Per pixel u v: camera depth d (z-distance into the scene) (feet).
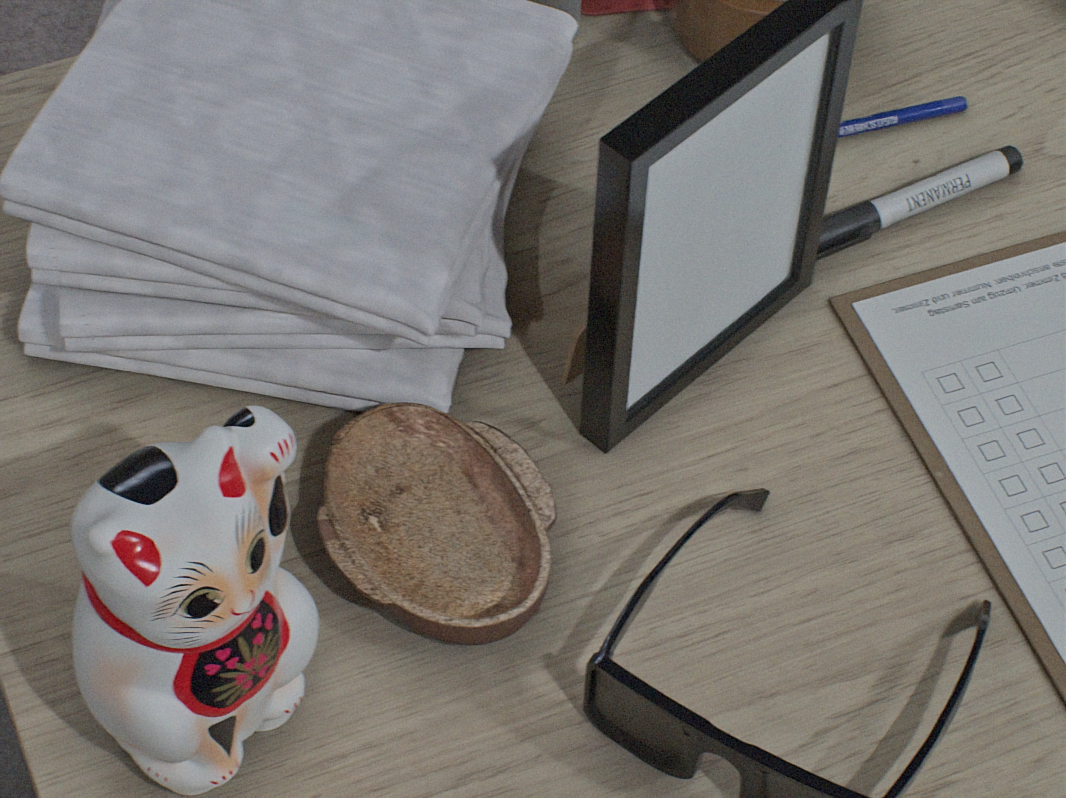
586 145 3.967
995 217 3.890
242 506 2.863
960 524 3.506
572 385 3.656
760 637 3.385
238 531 2.849
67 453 3.554
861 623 3.403
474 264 3.489
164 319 3.512
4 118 3.974
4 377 3.639
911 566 3.466
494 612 3.377
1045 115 4.037
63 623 3.371
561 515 3.506
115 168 3.429
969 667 3.233
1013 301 3.763
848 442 3.601
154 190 3.409
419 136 3.516
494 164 3.506
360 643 3.363
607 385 3.449
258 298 3.471
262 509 2.966
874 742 3.285
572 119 4.003
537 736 3.278
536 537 3.377
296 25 3.637
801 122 3.441
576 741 3.275
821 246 3.793
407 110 3.546
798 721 3.303
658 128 3.104
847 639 3.386
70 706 3.289
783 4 3.254
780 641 3.382
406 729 3.280
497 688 3.324
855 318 3.737
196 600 2.833
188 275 3.438
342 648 3.357
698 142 3.226
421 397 3.541
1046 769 3.265
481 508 3.487
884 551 3.481
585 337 3.416
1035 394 3.650
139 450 2.908
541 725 3.289
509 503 3.455
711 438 3.600
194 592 2.825
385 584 3.304
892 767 3.261
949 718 3.183
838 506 3.528
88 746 3.252
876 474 3.566
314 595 3.411
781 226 3.612
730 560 3.465
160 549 2.805
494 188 3.504
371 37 3.634
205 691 2.997
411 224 3.408
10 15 7.880
